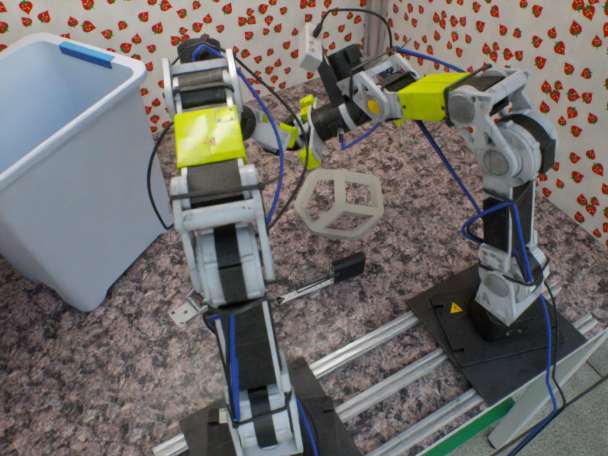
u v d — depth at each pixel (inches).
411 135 44.43
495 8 35.87
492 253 25.41
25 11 33.84
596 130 32.31
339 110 29.54
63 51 31.20
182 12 39.55
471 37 39.21
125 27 38.08
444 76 24.76
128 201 32.05
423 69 46.39
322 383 29.30
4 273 35.55
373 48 50.25
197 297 33.66
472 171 41.04
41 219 26.13
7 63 30.65
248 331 20.02
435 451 50.80
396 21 47.17
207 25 41.37
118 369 30.29
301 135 30.80
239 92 20.80
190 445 26.15
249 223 18.87
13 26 34.08
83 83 32.59
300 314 32.51
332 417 26.57
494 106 22.62
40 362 30.74
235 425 20.01
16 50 30.95
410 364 29.09
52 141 24.68
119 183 30.61
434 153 42.70
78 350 31.24
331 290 33.68
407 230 37.00
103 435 27.62
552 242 35.76
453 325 30.03
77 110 35.28
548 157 21.25
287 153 43.34
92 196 28.92
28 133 33.36
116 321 32.59
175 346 31.24
